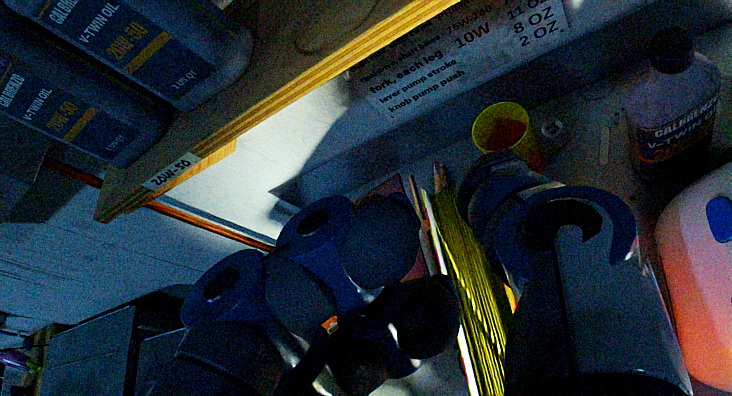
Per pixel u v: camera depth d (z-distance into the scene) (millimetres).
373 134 693
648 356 51
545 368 55
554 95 640
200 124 364
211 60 328
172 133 396
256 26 378
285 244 91
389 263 85
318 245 85
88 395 1151
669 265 368
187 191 792
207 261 1110
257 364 78
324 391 97
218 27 326
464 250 364
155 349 1018
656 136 413
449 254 369
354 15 285
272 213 904
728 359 290
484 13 496
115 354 1136
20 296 1266
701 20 518
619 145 558
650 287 62
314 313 88
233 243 1023
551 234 73
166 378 70
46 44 314
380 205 90
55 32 287
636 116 405
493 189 97
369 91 597
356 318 106
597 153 573
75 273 1114
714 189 328
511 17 504
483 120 575
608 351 52
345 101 617
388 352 103
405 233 87
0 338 1838
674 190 493
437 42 530
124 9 276
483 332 327
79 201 783
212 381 70
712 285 308
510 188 94
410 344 100
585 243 68
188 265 1124
